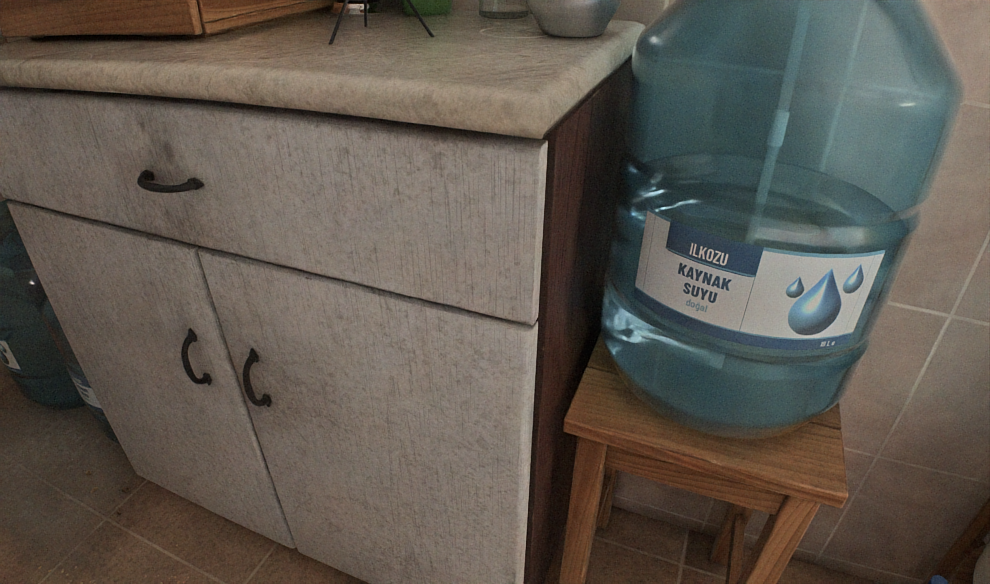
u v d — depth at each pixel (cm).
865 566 90.7
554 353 53.6
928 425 73.7
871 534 86.8
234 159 48.6
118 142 53.5
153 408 80.5
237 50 48.0
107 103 51.3
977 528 73.5
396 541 72.5
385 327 52.3
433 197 42.9
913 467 77.8
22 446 114.6
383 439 61.7
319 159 45.1
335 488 71.3
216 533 99.9
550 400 56.8
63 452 114.0
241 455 76.7
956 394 69.9
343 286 51.8
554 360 54.3
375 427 61.1
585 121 45.3
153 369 74.2
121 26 54.5
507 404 51.5
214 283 58.9
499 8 67.7
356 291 51.3
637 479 100.0
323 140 44.0
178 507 104.2
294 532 83.2
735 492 57.8
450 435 56.9
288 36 53.4
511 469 56.0
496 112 35.4
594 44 49.0
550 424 59.6
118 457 113.6
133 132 51.9
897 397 73.5
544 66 41.2
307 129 44.0
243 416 70.9
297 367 60.8
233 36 54.7
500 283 44.7
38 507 102.0
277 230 51.1
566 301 53.7
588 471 63.5
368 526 73.2
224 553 96.7
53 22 58.0
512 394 50.6
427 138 40.5
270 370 63.1
